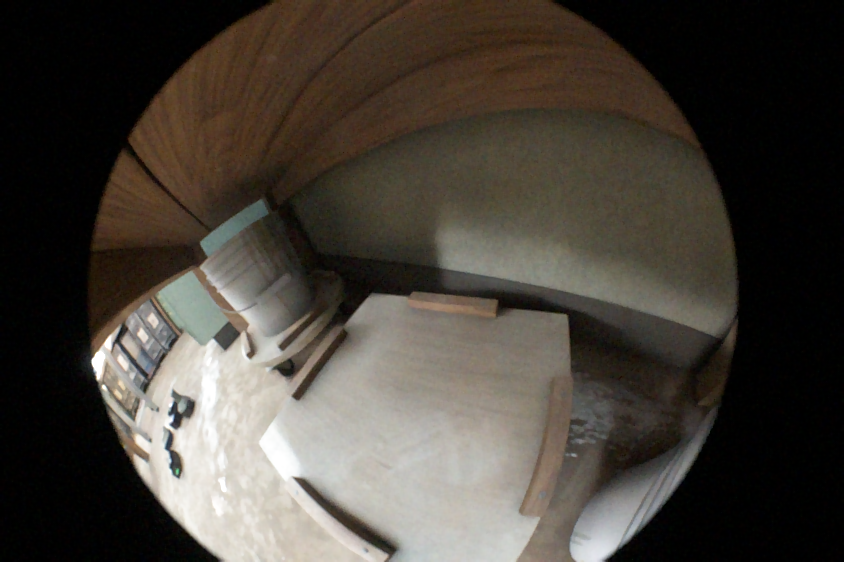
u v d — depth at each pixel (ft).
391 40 0.183
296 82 0.240
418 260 1.351
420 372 0.762
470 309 0.891
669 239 0.270
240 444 0.829
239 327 1.745
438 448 0.510
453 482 0.406
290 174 1.264
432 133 0.693
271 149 0.632
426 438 0.547
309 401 0.763
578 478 0.369
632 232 0.413
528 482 0.328
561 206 0.589
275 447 0.578
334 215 1.596
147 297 0.276
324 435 0.618
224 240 1.699
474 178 0.749
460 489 0.382
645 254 0.402
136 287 0.175
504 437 0.473
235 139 0.329
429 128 0.680
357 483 0.450
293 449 0.571
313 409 0.725
